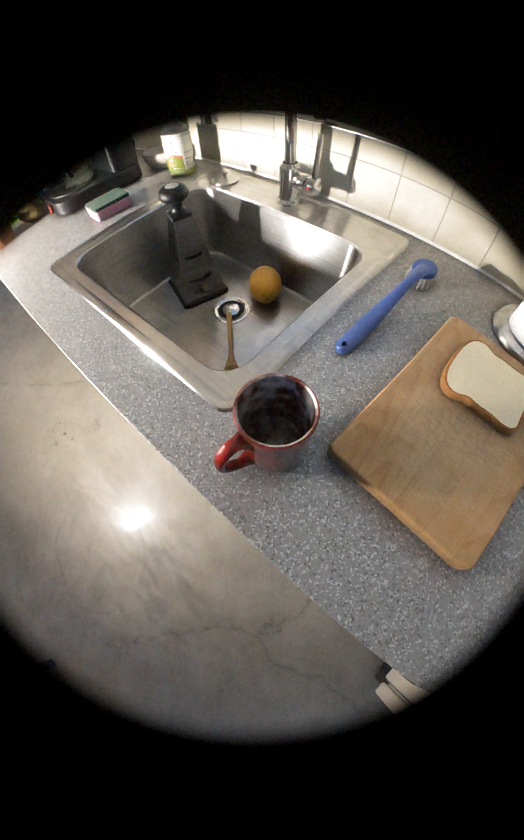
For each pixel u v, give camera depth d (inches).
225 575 43.12
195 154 26.68
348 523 11.87
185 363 15.48
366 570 11.09
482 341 13.65
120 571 43.90
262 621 40.24
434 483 11.46
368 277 17.45
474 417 12.53
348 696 35.15
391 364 14.90
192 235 21.75
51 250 21.44
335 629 39.20
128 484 49.68
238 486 12.74
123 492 49.14
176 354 15.76
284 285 26.68
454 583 10.59
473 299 16.67
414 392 13.21
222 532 45.72
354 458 12.10
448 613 10.14
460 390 12.56
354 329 15.14
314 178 18.50
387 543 11.44
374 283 17.42
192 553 44.64
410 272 17.35
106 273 23.16
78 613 41.34
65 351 16.54
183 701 35.90
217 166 25.65
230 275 27.88
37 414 56.62
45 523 47.42
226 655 38.53
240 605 41.29
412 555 11.18
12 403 58.22
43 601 42.06
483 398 12.34
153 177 25.62
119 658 38.57
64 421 55.53
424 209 17.43
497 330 15.25
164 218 23.76
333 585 10.94
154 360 15.80
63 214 23.44
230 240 27.15
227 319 24.77
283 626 39.81
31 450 53.34
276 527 11.97
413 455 12.00
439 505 11.09
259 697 35.91
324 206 21.22
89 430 54.38
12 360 63.37
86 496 49.13
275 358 15.23
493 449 11.86
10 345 65.52
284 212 21.01
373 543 11.48
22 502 49.12
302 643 38.71
